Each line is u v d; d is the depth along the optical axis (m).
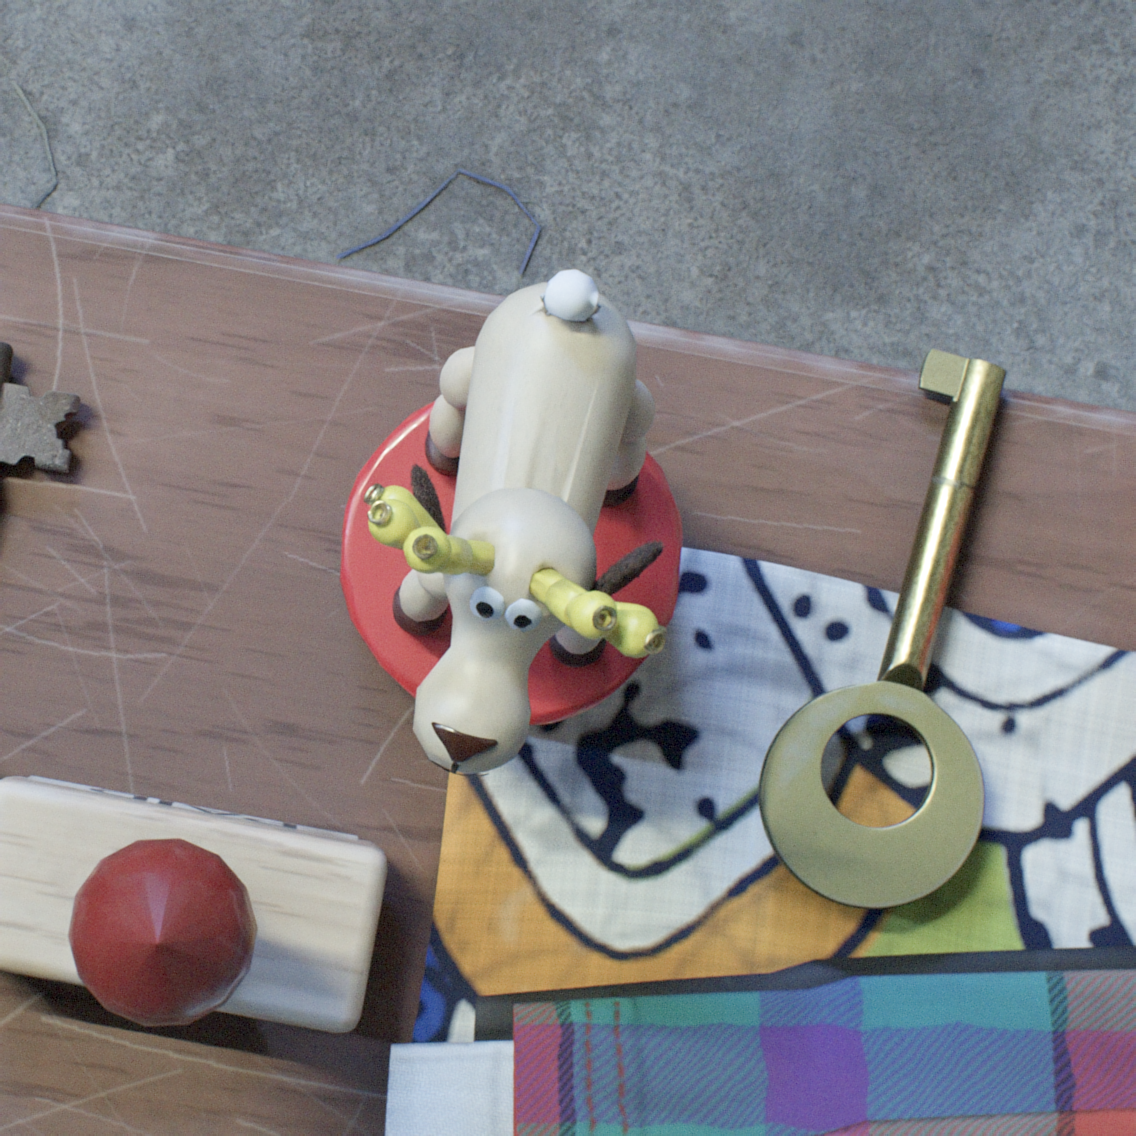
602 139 1.278
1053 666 0.509
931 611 0.502
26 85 1.279
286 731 0.510
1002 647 0.509
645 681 0.510
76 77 1.279
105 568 0.511
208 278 0.513
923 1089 0.498
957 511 0.504
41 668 0.511
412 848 0.510
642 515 0.479
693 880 0.509
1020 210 1.277
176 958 0.437
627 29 1.279
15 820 0.490
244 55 1.279
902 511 0.511
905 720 0.502
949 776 0.501
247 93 1.279
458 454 0.468
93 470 0.512
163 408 0.512
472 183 1.277
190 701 0.510
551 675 0.478
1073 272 1.276
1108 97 1.278
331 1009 0.489
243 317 0.512
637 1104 0.498
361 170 1.278
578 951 0.508
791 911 0.509
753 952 0.508
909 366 1.275
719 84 1.278
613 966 0.508
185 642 0.511
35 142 1.278
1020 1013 0.500
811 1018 0.500
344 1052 0.509
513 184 1.277
